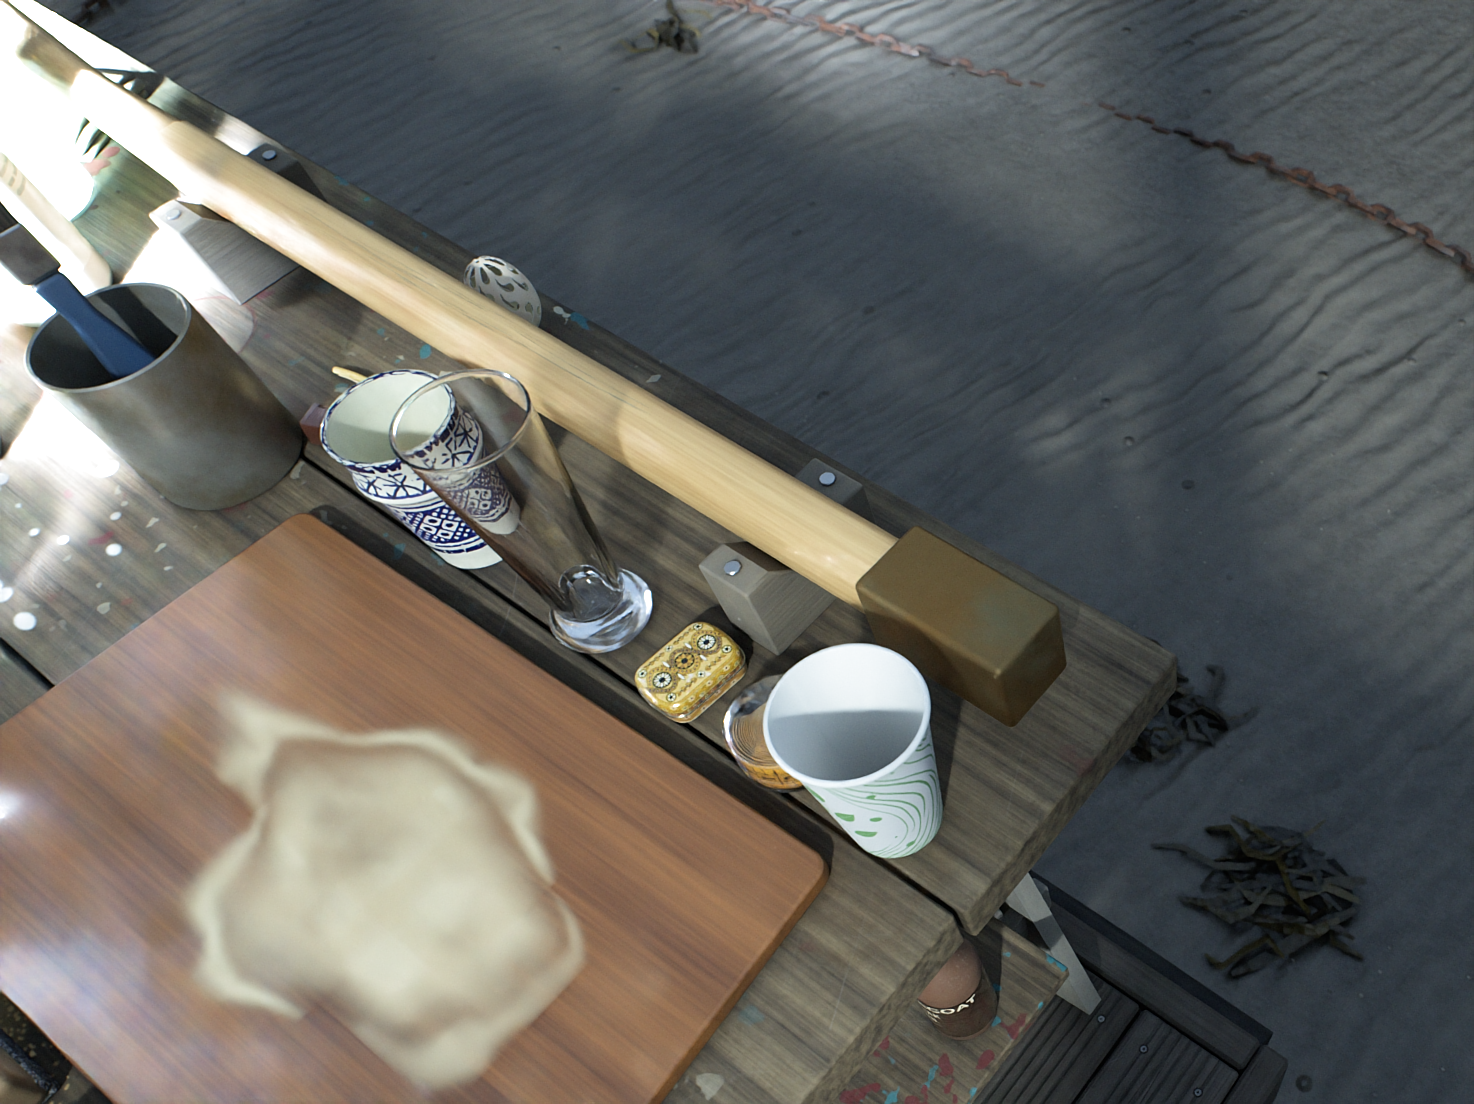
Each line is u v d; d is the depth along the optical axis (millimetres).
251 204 756
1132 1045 1380
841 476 669
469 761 639
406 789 632
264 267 843
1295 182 3576
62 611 716
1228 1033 1383
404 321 727
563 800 627
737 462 633
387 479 640
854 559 600
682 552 723
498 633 698
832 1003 583
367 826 623
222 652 680
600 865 608
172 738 653
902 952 595
